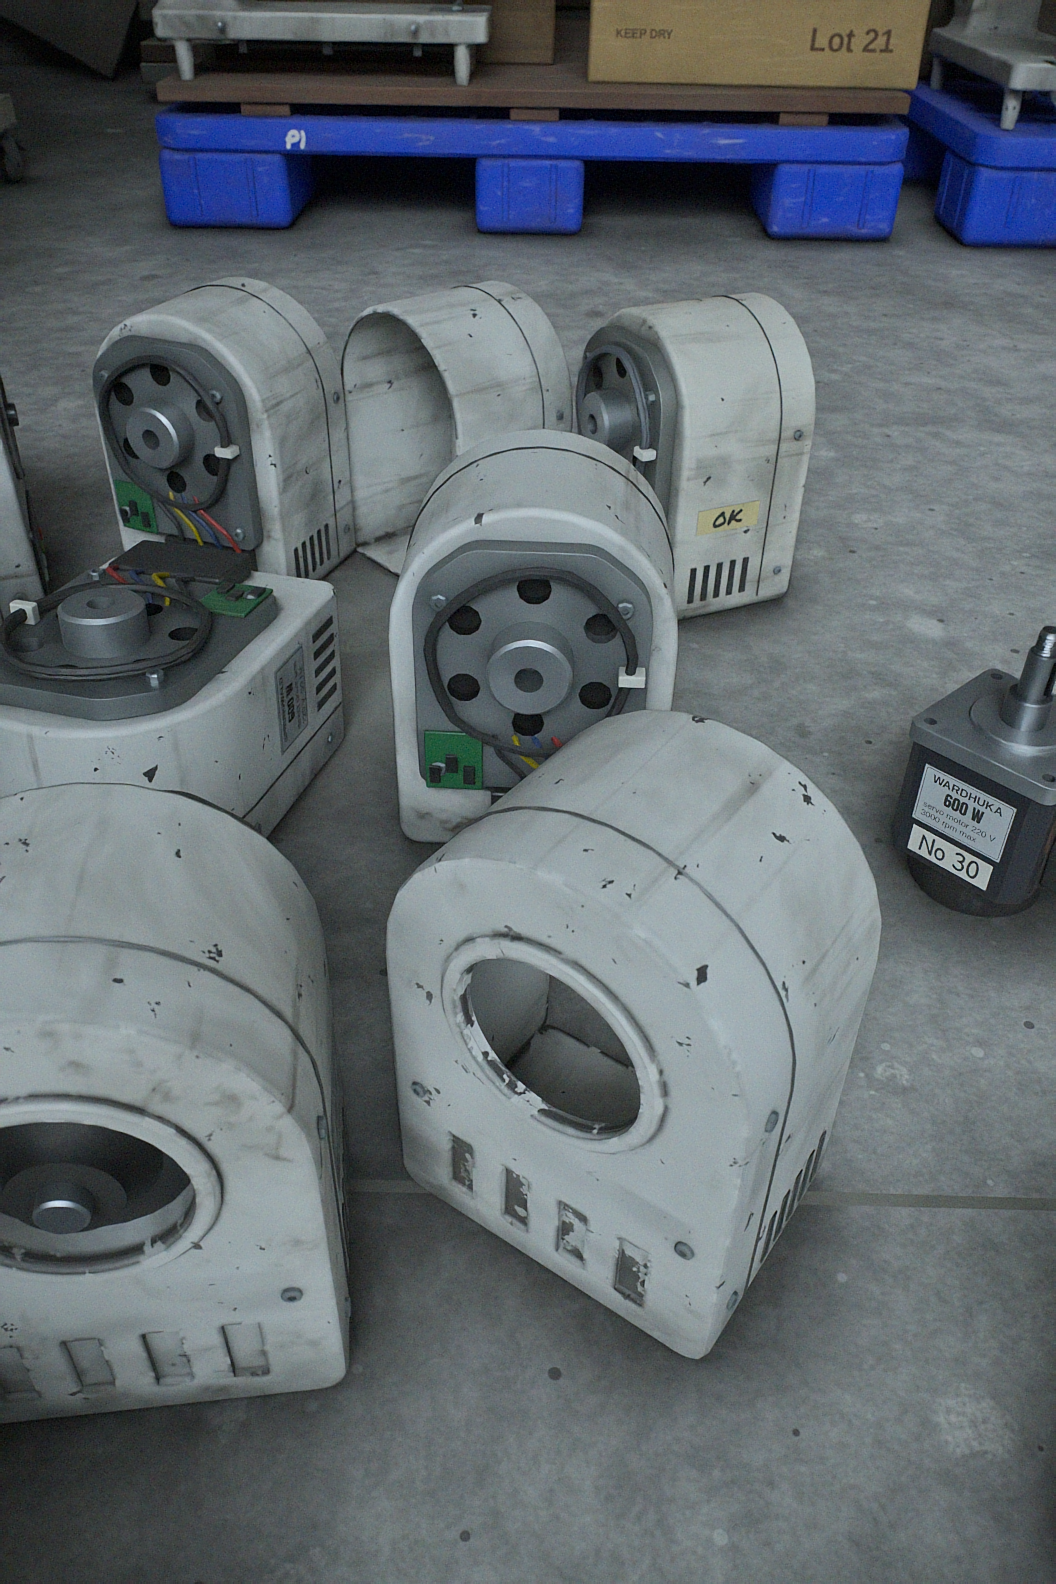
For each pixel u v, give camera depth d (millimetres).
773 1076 365
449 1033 429
